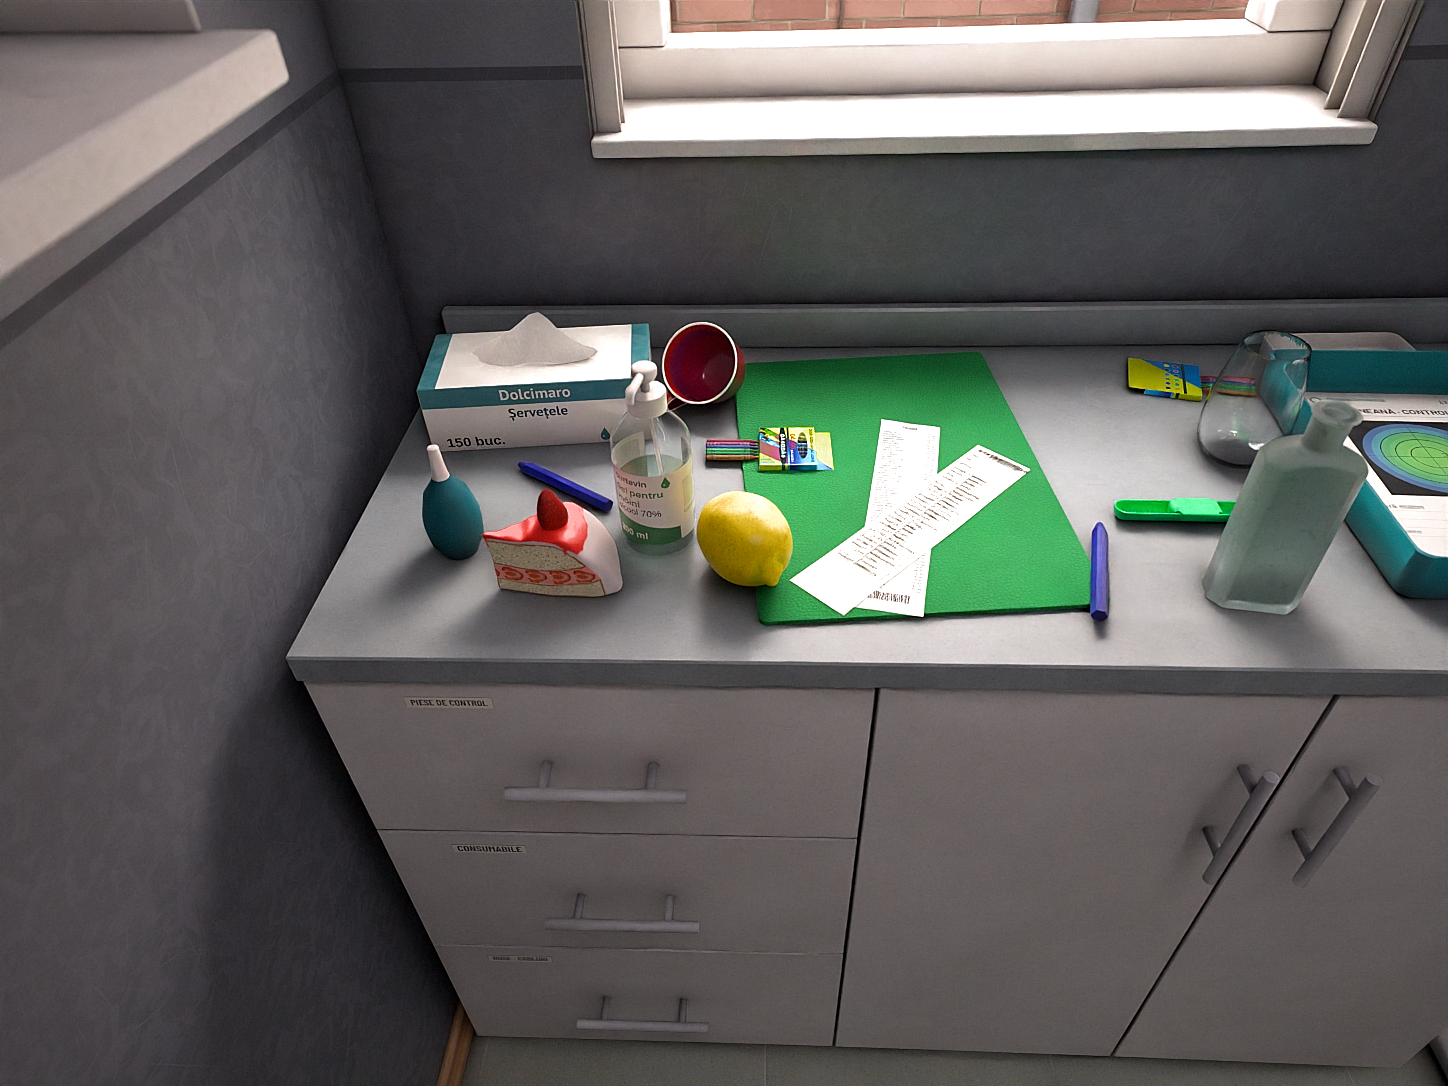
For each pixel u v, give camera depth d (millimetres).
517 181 1010
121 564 631
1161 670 715
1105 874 920
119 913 633
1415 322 1054
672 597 786
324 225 914
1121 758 797
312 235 890
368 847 1022
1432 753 775
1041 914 977
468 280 1088
